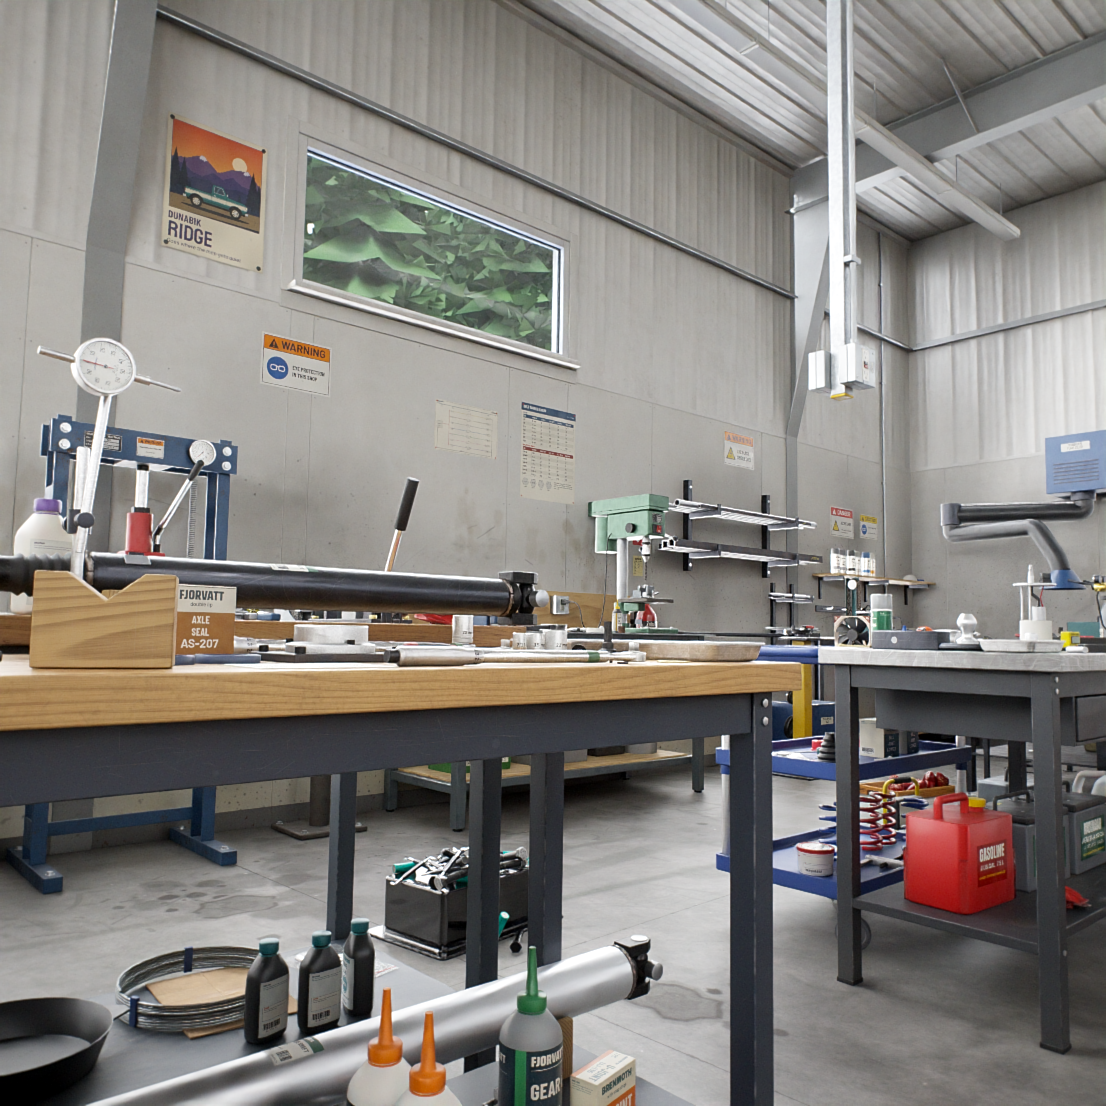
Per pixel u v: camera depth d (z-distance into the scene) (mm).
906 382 8409
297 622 1446
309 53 4470
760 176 7006
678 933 2716
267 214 4285
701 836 4042
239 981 1816
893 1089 1794
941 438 8173
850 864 2353
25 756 689
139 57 3722
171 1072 1448
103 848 3651
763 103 6360
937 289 8294
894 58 5849
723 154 6703
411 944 2573
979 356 7966
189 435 3984
